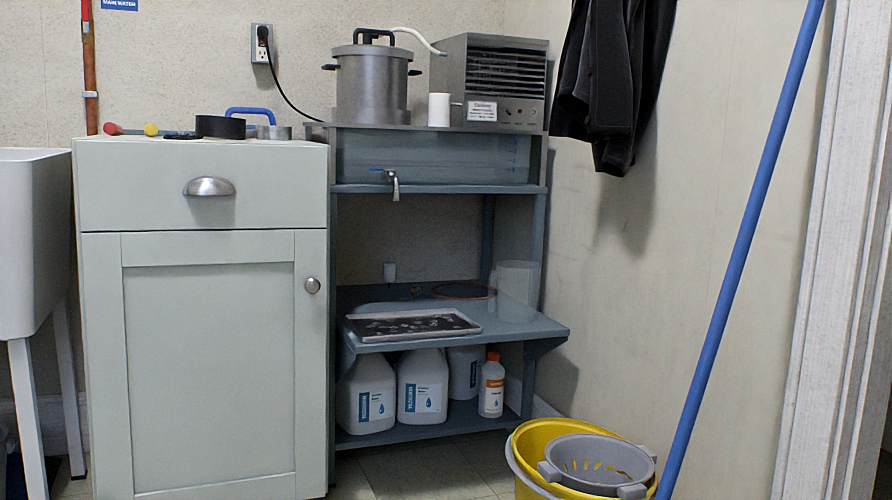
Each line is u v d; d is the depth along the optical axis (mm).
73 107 1714
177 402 1389
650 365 1461
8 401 1770
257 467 1477
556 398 1851
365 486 1746
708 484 1300
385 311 1752
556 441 1423
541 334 1633
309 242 1422
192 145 1304
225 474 1453
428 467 1858
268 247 1392
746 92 1185
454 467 1864
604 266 1617
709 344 1043
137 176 1278
